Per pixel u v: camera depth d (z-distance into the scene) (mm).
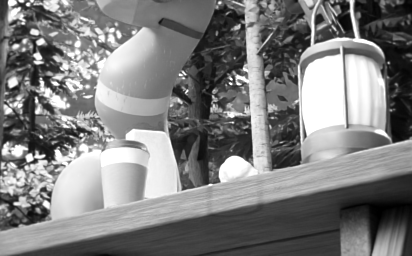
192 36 2041
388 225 1285
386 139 1331
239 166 1392
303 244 1463
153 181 1706
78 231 1449
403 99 13566
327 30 1546
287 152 12366
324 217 1346
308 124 1361
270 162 10904
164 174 1714
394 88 13441
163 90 2063
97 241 1442
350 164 1240
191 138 13537
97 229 1431
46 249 1479
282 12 10764
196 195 1353
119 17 1992
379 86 1357
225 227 1384
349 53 1356
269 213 1329
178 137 13438
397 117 14509
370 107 1335
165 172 1716
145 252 1496
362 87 1340
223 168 1406
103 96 2071
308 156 1330
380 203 1294
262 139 10958
